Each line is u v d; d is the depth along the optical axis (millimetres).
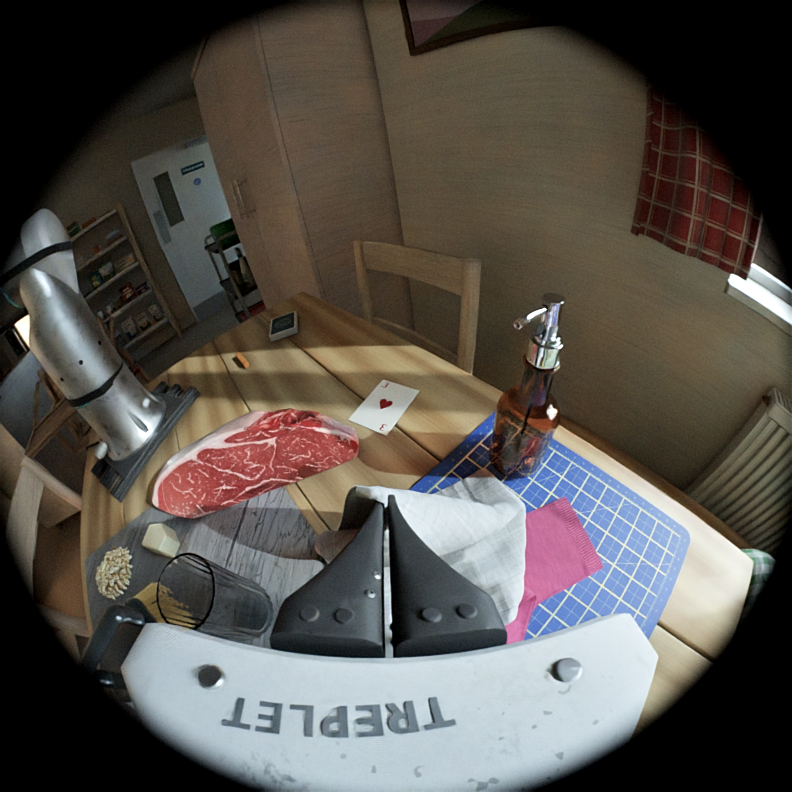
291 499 313
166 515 307
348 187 735
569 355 728
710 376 402
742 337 300
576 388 765
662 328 466
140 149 1410
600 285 545
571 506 254
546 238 586
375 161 733
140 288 2048
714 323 349
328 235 786
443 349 632
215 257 2567
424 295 1076
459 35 307
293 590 237
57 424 503
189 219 2148
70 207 1193
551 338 190
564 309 663
